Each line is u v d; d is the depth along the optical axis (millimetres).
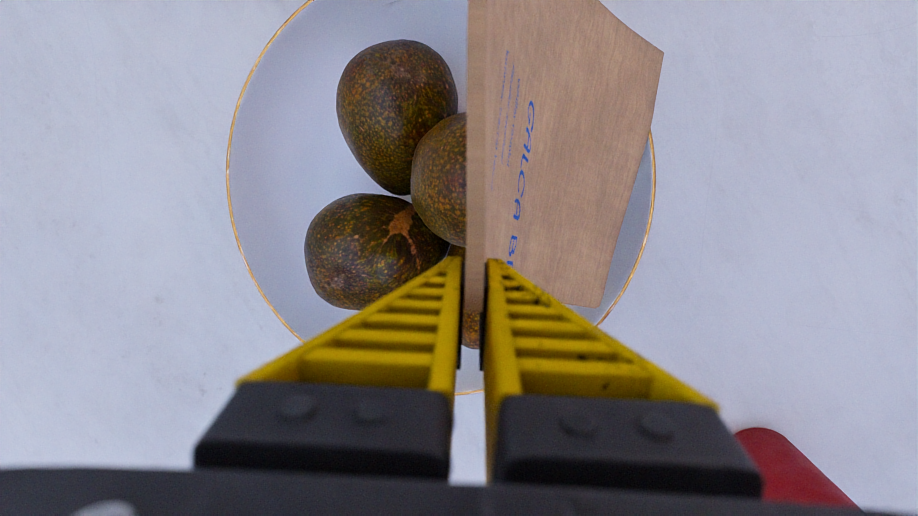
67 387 430
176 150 392
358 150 307
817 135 345
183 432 425
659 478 60
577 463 60
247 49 376
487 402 99
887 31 332
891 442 368
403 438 62
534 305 104
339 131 365
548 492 51
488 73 130
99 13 384
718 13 341
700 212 359
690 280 366
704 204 358
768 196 353
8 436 443
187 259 404
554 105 235
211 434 62
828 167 347
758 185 353
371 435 62
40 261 417
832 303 359
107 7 382
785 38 339
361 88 286
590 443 62
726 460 60
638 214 314
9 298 424
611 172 282
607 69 267
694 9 342
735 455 61
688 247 363
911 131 339
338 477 52
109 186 402
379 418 64
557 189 249
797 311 362
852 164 345
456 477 406
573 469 60
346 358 80
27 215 412
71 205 407
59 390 432
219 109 384
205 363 415
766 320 365
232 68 379
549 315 101
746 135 349
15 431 441
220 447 61
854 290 356
